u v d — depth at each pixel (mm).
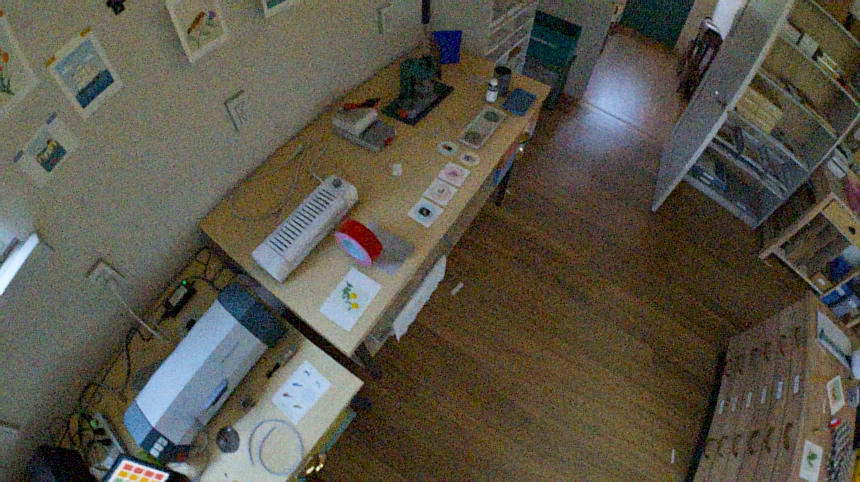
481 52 1543
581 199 2207
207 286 1020
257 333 836
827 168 1315
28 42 329
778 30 859
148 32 579
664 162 2299
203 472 725
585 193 2235
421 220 1033
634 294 1843
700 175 2200
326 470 1384
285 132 1191
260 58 919
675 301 1811
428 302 1832
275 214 1045
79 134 548
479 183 1117
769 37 920
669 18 3450
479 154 1180
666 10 3396
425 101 1282
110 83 562
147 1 529
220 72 828
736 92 1245
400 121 1269
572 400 1549
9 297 475
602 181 2299
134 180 750
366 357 1195
